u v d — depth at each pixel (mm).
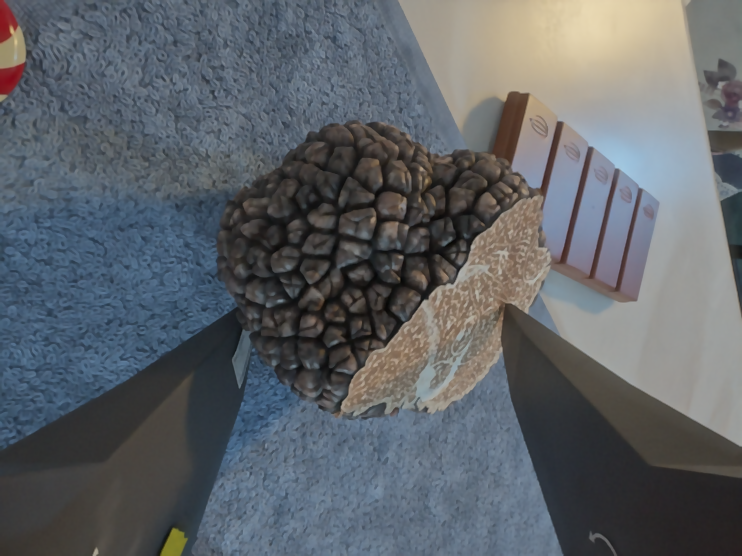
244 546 144
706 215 296
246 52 126
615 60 224
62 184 108
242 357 117
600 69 219
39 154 105
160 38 115
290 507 152
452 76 172
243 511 143
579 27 207
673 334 292
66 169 108
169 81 117
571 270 210
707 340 319
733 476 57
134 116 114
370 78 148
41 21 102
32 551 60
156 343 123
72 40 106
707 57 919
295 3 132
